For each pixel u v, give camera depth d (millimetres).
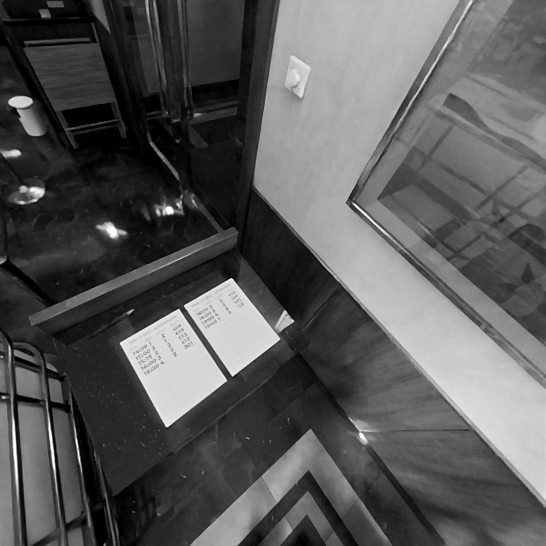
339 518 1402
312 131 861
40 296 1157
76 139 2558
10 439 786
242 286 945
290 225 1193
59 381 1229
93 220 2126
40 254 1901
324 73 737
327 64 719
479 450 884
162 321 821
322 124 818
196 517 1314
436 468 1118
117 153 2573
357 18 612
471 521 1090
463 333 755
